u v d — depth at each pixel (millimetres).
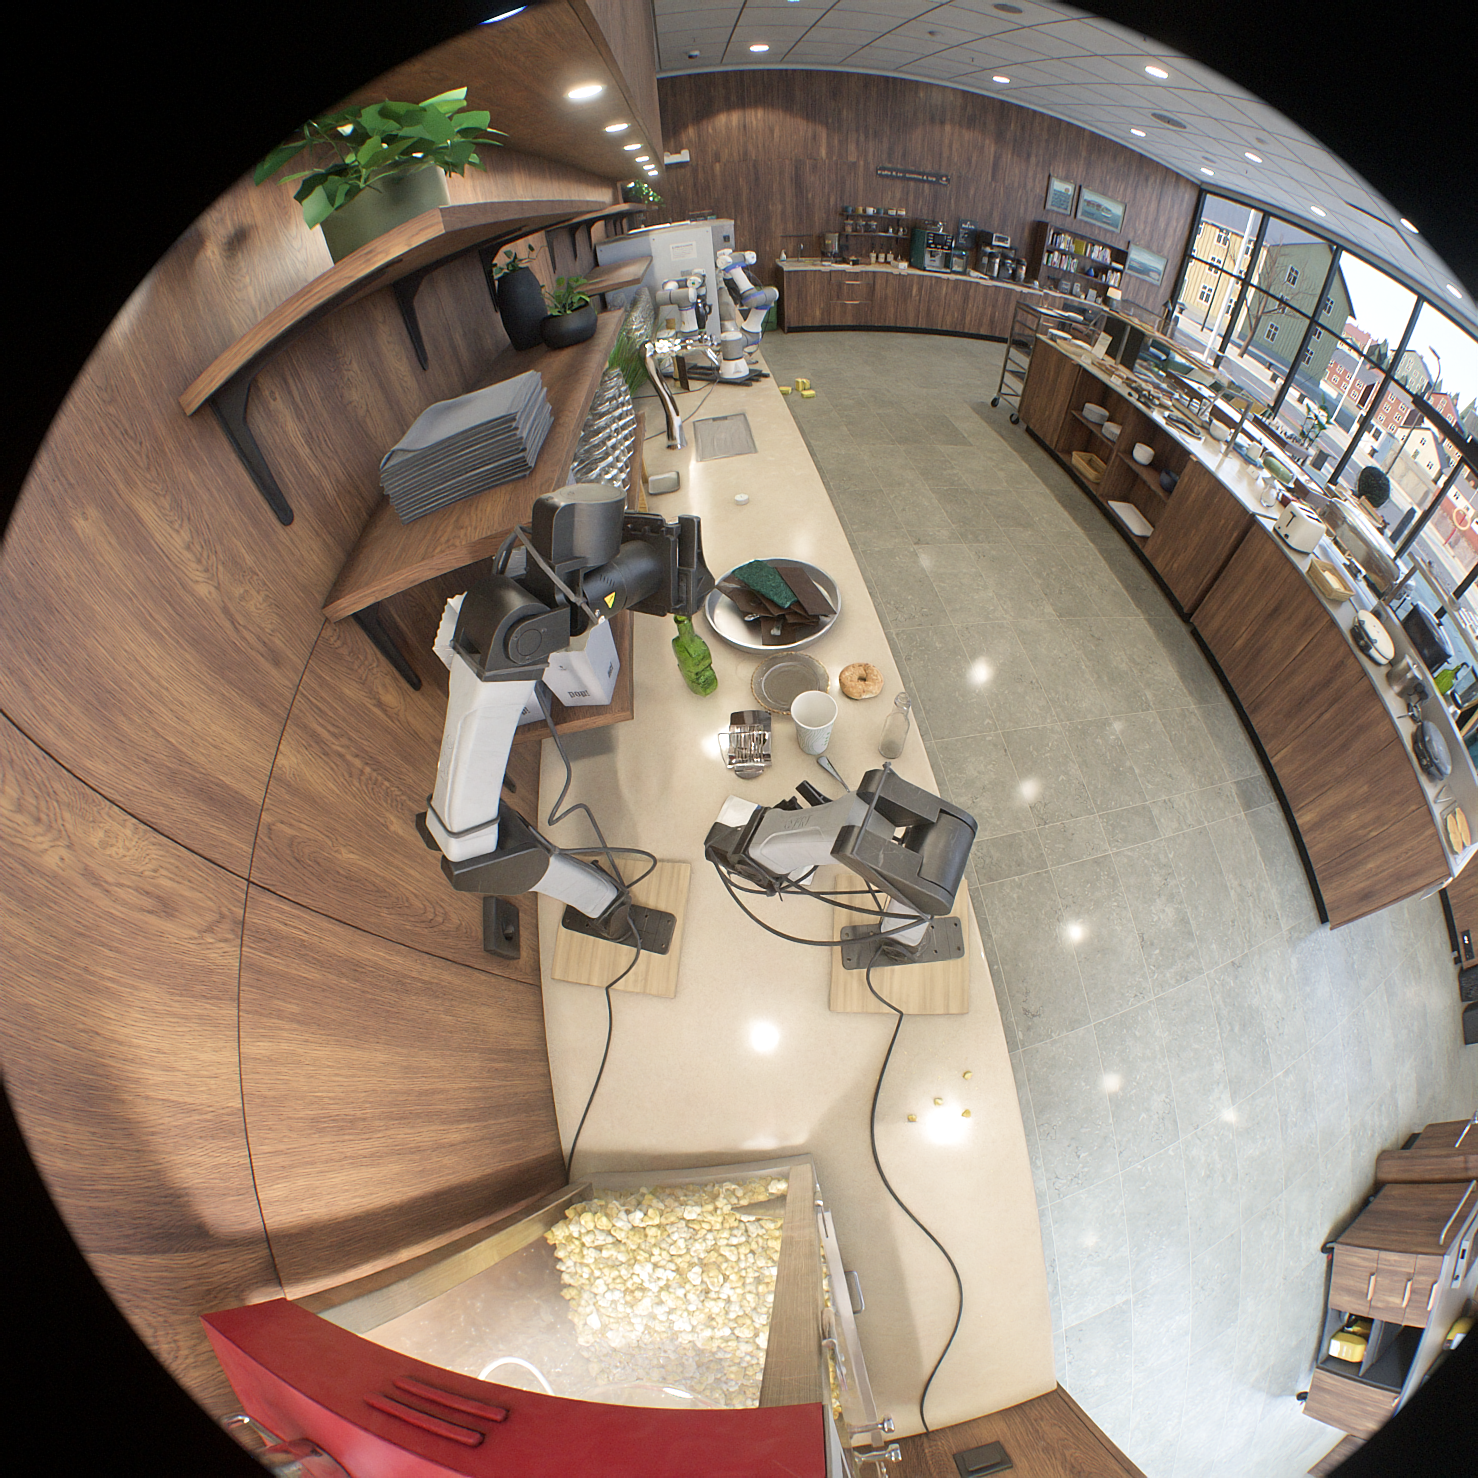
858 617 1134
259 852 278
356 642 435
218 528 197
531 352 678
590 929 833
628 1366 389
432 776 594
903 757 986
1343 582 1356
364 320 293
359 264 113
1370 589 2992
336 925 368
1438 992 1384
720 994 814
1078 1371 984
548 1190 606
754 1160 703
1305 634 1519
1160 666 2268
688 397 1710
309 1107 259
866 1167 696
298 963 303
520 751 901
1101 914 1766
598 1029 786
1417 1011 1377
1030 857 1865
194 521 166
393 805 499
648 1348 400
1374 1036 1390
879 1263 623
